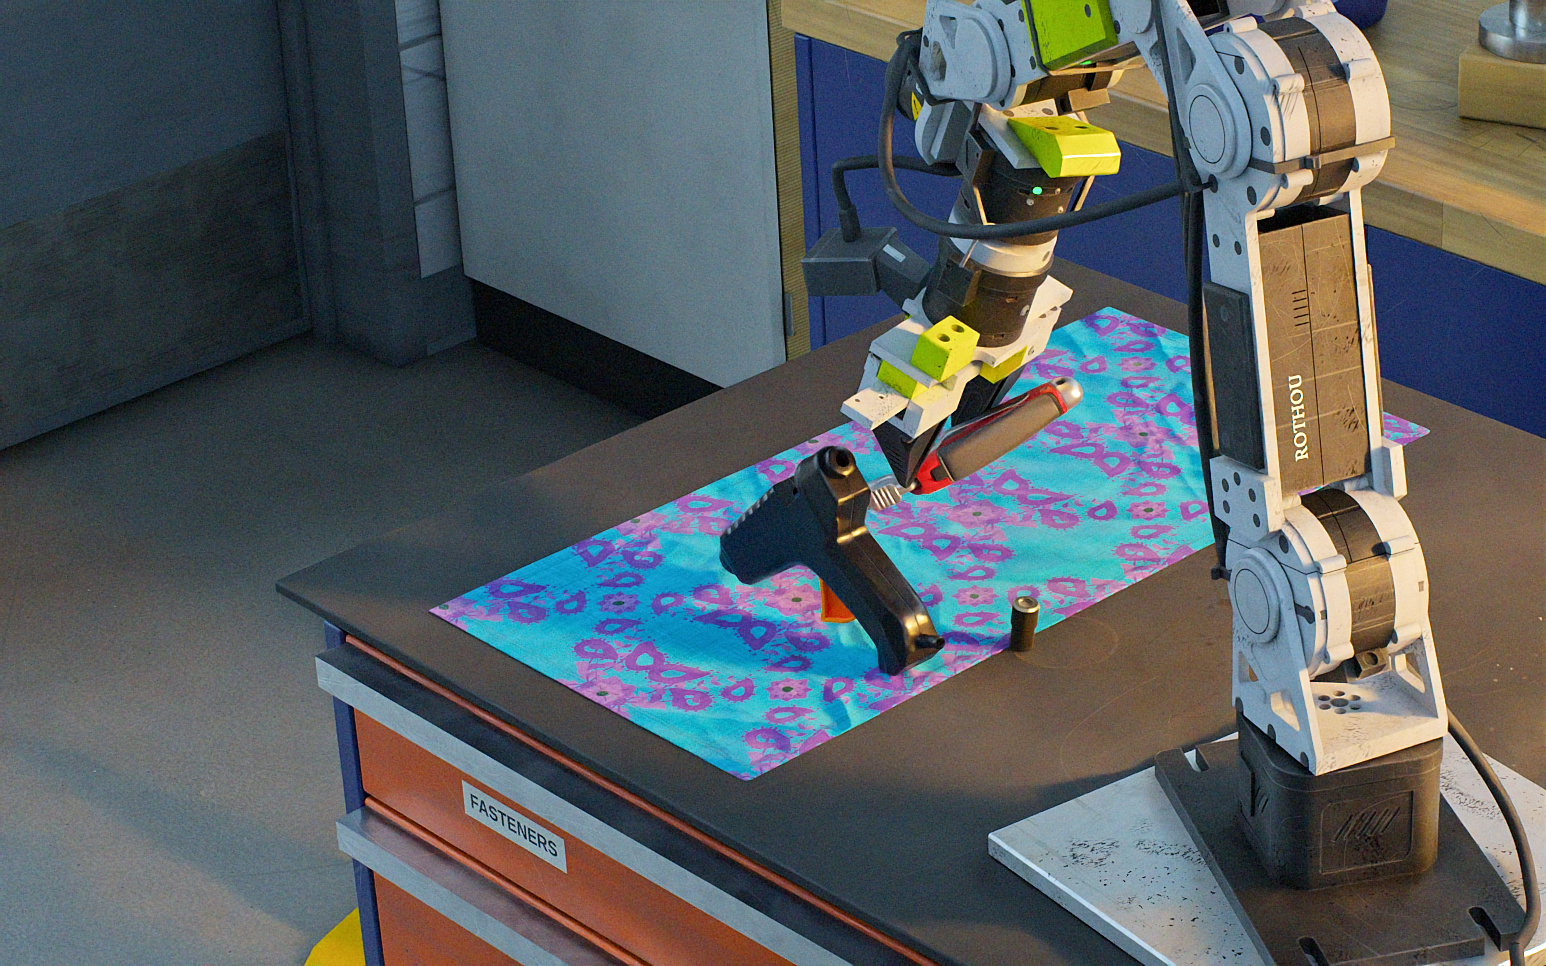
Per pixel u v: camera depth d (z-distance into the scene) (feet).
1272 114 5.579
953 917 6.118
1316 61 5.621
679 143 14.050
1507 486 7.357
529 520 7.449
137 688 13.142
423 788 7.246
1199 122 5.708
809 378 7.962
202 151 15.062
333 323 15.614
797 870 6.269
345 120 15.055
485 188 15.120
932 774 6.517
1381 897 5.955
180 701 13.045
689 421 7.808
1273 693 5.949
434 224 15.321
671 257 14.328
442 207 15.322
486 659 6.960
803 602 7.082
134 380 15.175
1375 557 5.839
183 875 12.040
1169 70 5.751
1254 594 5.898
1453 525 7.225
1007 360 6.771
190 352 15.323
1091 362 7.952
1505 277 8.588
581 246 14.751
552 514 7.467
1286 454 5.845
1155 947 5.927
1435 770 5.951
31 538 14.210
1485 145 8.922
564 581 7.206
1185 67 5.747
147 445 14.877
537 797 6.781
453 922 7.336
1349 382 5.863
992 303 6.678
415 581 7.247
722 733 6.672
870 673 6.831
